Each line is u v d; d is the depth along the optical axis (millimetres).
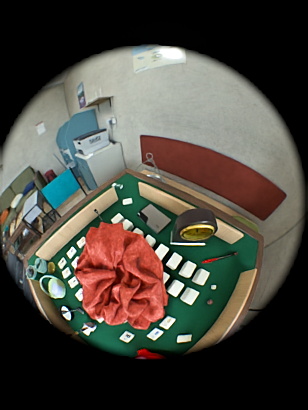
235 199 646
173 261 240
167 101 539
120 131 1046
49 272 202
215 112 412
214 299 168
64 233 281
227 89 239
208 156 611
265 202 447
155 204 420
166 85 433
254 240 262
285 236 347
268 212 452
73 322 103
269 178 385
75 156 1177
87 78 564
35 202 752
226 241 286
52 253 250
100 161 1077
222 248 274
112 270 232
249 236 279
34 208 731
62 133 1229
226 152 547
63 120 1457
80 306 156
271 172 354
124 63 337
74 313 131
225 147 530
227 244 280
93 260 221
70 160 1672
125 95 651
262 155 356
